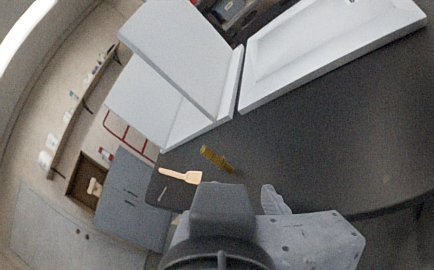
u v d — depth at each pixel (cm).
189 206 37.6
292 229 9.0
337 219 9.3
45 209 110.0
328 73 22.8
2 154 68.1
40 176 113.1
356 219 14.1
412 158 8.5
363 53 17.6
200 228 6.6
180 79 36.1
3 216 53.9
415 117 9.0
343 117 18.2
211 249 5.8
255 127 32.0
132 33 29.0
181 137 56.1
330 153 18.1
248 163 29.3
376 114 14.1
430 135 6.7
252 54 42.6
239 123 36.6
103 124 172.5
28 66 97.3
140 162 177.1
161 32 34.5
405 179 8.8
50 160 117.0
